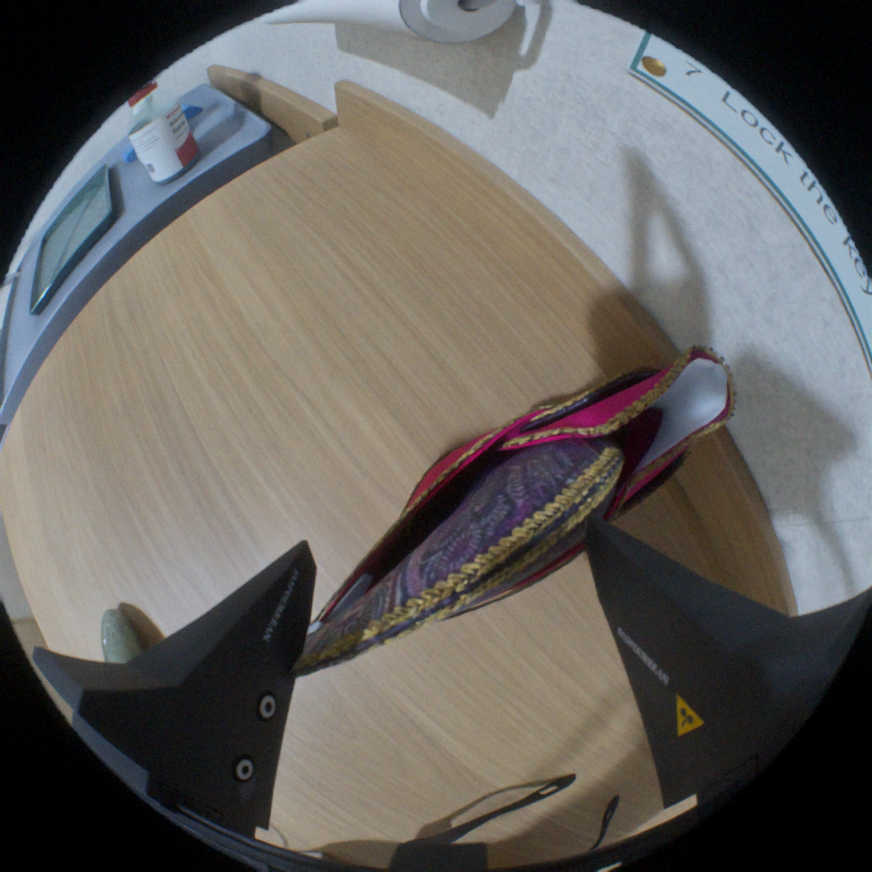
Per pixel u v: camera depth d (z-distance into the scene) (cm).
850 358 6.3
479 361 19.7
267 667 6.7
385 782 15.3
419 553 9.8
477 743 16.2
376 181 21.5
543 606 17.8
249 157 28.2
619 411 11.4
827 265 5.3
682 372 11.0
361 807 14.7
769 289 8.8
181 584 16.6
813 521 11.3
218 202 20.7
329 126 23.9
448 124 16.5
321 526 17.8
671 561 6.4
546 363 20.0
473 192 18.2
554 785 15.4
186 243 20.0
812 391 9.1
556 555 9.5
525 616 17.7
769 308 9.3
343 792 14.9
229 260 19.9
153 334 18.7
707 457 16.0
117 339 18.5
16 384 21.0
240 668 5.8
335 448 18.5
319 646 8.3
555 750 16.3
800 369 9.2
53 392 17.4
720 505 16.7
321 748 15.5
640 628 6.4
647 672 6.0
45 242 25.2
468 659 17.1
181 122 21.2
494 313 20.2
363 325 19.6
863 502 7.2
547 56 8.3
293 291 19.7
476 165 16.4
